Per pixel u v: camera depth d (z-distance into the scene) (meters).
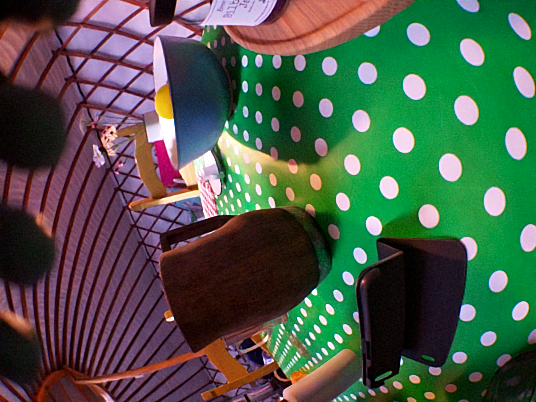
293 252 0.206
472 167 0.079
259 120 0.282
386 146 0.136
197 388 3.326
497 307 0.062
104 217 2.555
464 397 0.061
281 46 0.132
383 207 0.156
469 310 0.088
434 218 0.115
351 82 0.140
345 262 0.218
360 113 0.146
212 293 0.181
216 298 0.181
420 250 0.129
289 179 0.267
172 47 0.213
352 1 0.071
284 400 0.212
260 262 0.195
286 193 0.283
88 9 0.593
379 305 0.127
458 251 0.097
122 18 0.904
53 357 0.974
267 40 0.150
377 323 0.129
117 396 1.630
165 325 3.757
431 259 0.120
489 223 0.073
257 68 0.241
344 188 0.190
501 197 0.062
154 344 3.132
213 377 3.928
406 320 0.149
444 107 0.083
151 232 3.800
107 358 1.925
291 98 0.210
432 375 0.114
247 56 0.248
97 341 1.868
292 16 0.114
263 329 0.407
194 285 0.180
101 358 1.784
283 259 0.200
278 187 0.297
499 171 0.060
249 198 0.400
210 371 4.025
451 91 0.074
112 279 2.657
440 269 0.113
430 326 0.122
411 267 0.139
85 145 1.908
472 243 0.087
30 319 0.830
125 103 1.950
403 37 0.083
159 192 1.063
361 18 0.071
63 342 1.233
